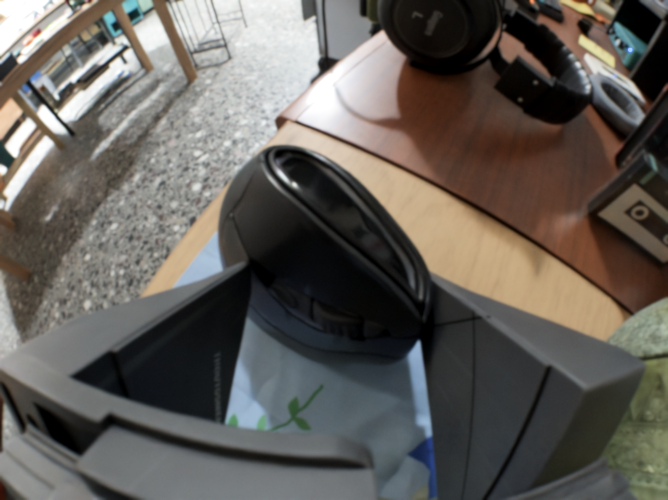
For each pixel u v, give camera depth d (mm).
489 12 136
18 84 567
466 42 161
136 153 1234
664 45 147
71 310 906
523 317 53
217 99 1343
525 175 166
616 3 452
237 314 88
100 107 1508
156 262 978
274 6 1902
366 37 1091
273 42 1575
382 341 81
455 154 174
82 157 1294
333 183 96
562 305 130
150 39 1934
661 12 119
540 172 167
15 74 509
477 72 215
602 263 137
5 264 815
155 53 1749
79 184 1199
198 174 1133
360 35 1095
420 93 200
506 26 210
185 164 1164
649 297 123
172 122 1302
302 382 124
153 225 1045
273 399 121
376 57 224
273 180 81
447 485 56
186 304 57
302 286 91
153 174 1159
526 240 148
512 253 145
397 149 177
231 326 83
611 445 59
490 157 173
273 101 1293
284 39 1583
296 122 194
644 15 220
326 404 120
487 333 53
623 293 128
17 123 1832
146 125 1323
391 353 84
